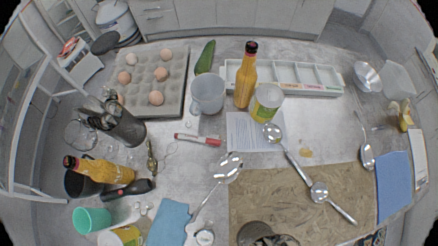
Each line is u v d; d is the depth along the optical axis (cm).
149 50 57.7
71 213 112.3
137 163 44.1
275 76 51.8
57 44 146.8
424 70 69.5
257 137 46.0
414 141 41.5
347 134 45.2
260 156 44.0
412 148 40.5
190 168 43.3
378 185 37.4
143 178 39.7
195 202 39.9
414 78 90.0
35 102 125.7
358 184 38.8
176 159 44.3
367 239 93.5
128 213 38.7
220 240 36.1
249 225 35.5
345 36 195.1
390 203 34.2
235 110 49.4
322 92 48.7
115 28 147.3
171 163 44.0
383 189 36.7
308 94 50.4
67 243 98.5
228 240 36.0
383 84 53.3
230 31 185.0
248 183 41.2
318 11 137.5
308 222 36.3
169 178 42.4
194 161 44.0
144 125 47.6
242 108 49.6
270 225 36.8
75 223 28.7
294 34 181.5
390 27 136.9
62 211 112.0
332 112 48.3
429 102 70.2
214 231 37.0
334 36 192.7
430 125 70.9
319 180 40.4
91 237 35.1
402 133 43.9
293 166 42.5
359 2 150.8
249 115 48.6
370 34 192.6
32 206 101.2
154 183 41.9
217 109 45.2
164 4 139.8
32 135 122.0
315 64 52.7
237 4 143.5
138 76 53.7
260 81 52.8
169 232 35.9
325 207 37.4
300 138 45.4
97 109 29.5
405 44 116.6
